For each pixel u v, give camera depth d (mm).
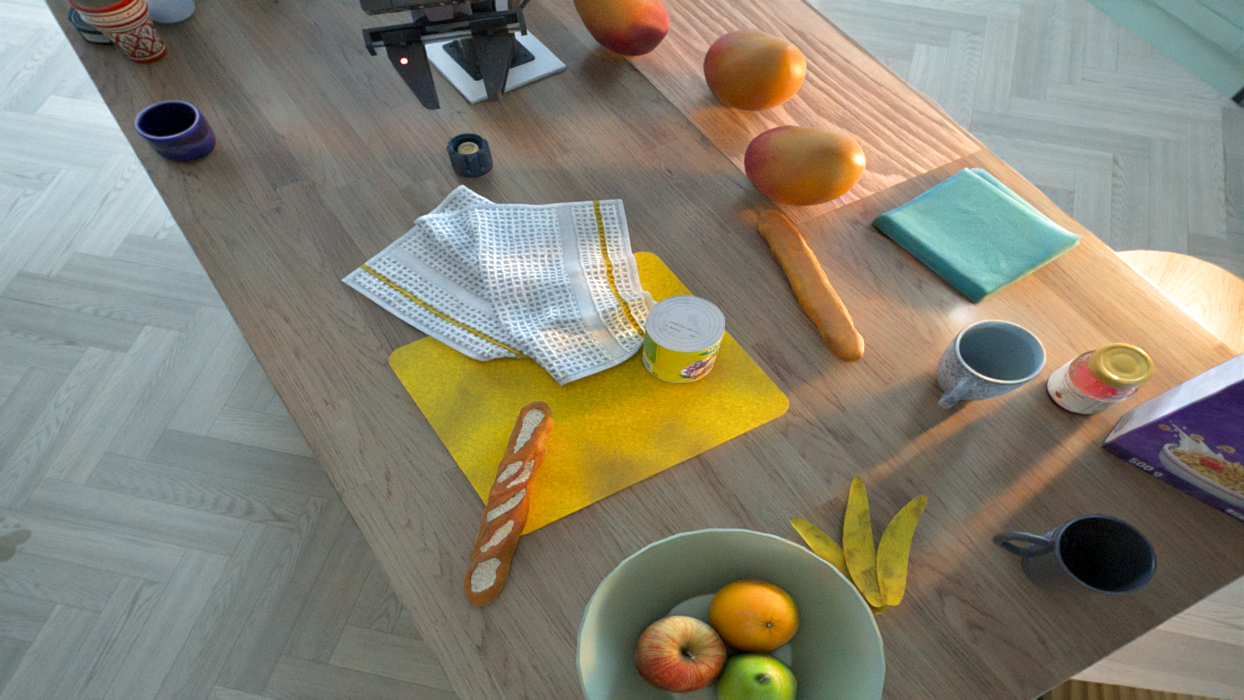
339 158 1068
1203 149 2240
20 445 1817
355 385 915
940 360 875
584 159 1070
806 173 931
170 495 1765
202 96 1118
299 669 1603
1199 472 817
